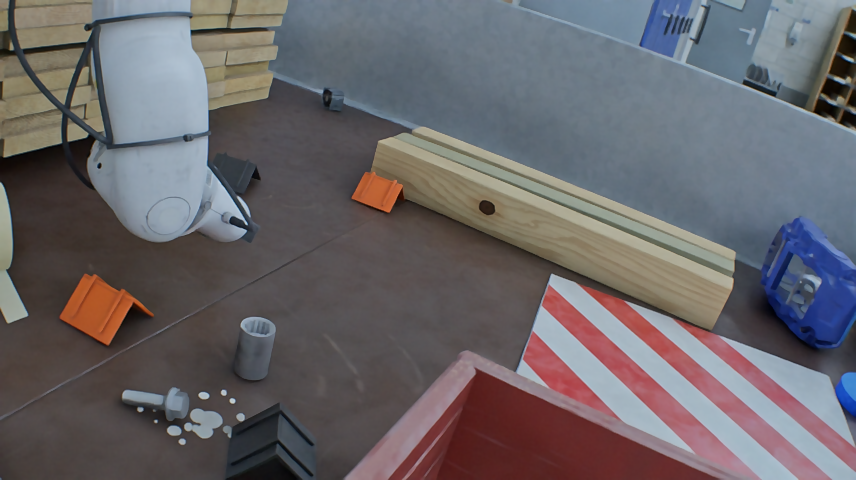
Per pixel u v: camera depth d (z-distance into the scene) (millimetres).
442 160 1077
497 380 406
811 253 1002
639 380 771
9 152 710
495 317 826
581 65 1300
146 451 496
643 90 1266
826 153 1158
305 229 905
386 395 641
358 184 1093
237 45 1031
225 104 1051
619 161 1322
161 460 493
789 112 1167
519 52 1341
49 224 743
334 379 642
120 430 507
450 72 1410
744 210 1248
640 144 1296
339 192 1045
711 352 878
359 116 1435
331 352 679
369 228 958
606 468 393
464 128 1432
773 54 7809
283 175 1049
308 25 1510
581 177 1361
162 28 512
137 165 518
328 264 837
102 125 838
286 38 1542
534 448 409
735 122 1212
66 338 582
